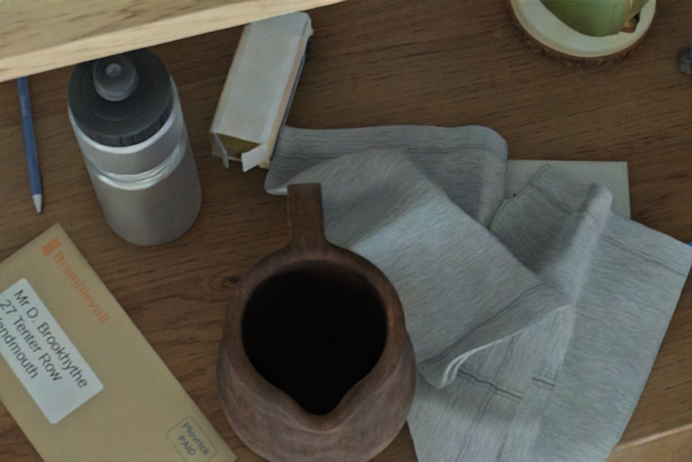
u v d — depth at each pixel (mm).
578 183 1084
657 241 1059
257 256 1050
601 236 1058
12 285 1027
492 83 1119
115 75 871
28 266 1033
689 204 1087
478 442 979
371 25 1134
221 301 1034
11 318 1016
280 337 1003
